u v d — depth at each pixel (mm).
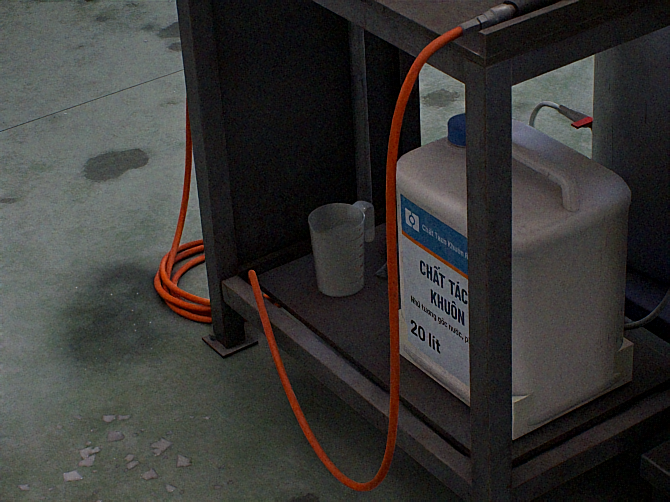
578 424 2418
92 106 3675
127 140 3535
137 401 2774
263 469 2610
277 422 2707
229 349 2873
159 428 2711
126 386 2810
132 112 3641
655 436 2627
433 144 2437
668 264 2664
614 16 2050
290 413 2725
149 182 3381
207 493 2570
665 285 2690
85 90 3742
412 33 2071
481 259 2110
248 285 2790
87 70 3826
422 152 2420
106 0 4149
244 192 2780
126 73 3802
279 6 2664
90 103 3687
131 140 3534
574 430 2416
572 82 3647
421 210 2380
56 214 3295
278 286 2761
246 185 2776
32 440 2703
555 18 1993
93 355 2890
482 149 2024
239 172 2757
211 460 2636
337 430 2681
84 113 3649
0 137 3577
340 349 2610
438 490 2547
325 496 2549
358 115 2804
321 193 2878
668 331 2612
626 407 2691
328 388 2775
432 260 2402
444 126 3512
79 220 3271
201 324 2951
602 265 2342
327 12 2724
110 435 2700
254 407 2743
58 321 2983
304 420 2603
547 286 2293
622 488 2528
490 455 2264
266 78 2709
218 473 2608
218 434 2689
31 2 4163
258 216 2819
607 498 2511
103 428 2719
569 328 2358
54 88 3758
